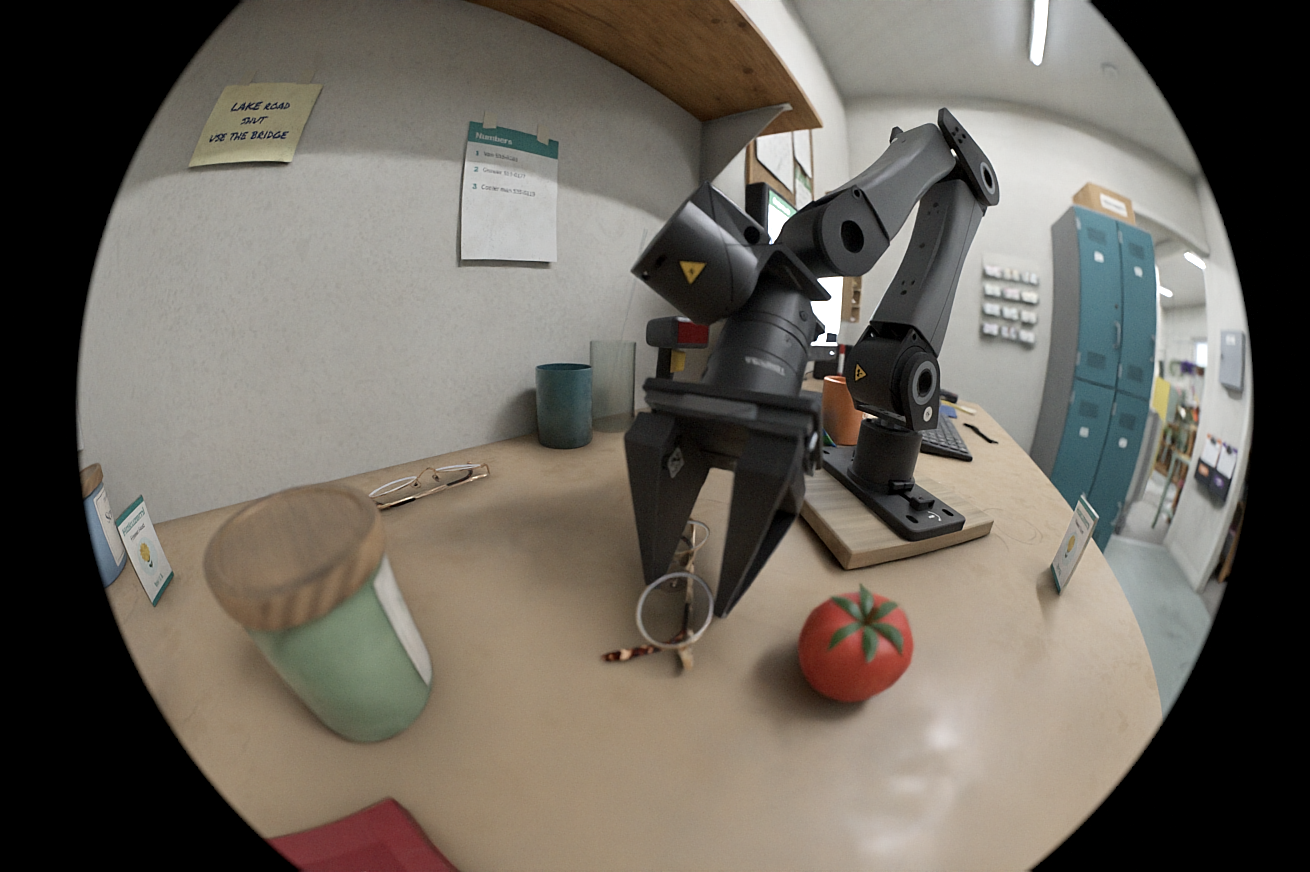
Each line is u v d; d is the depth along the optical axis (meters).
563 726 0.107
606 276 0.538
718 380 0.190
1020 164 1.023
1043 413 1.226
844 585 0.202
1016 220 1.172
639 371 0.645
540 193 0.408
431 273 0.332
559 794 0.075
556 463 0.387
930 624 0.153
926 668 0.123
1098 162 0.563
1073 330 0.893
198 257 0.100
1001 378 1.445
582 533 0.260
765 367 0.187
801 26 1.003
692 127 0.609
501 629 0.157
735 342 0.200
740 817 0.068
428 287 0.334
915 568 0.209
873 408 0.305
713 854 0.052
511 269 0.412
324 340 0.251
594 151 0.456
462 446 0.407
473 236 0.354
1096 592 0.109
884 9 0.710
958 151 0.202
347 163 0.211
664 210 0.606
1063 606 0.119
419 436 0.359
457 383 0.389
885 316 0.271
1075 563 0.124
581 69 0.383
